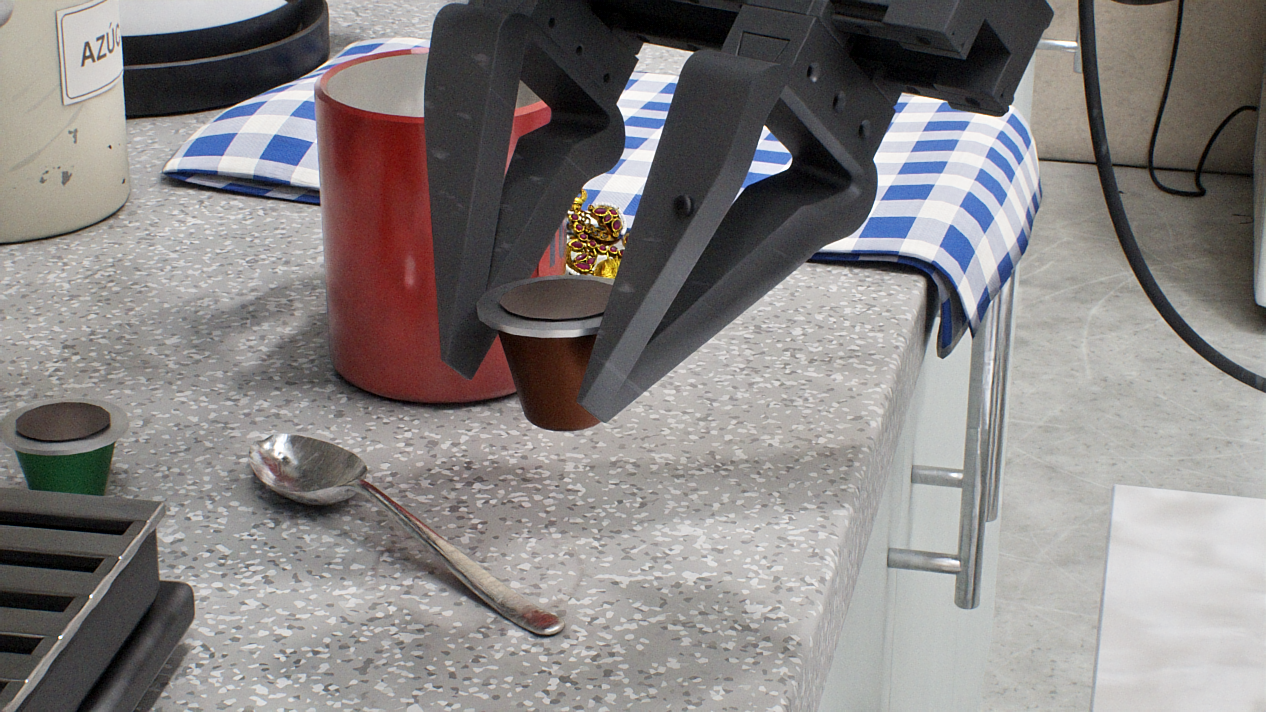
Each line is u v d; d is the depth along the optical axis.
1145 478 2.877
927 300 0.941
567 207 0.586
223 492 0.761
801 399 0.829
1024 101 1.982
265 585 0.708
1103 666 1.014
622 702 0.653
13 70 0.925
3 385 0.831
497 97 0.562
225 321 0.884
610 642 0.681
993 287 0.971
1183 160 3.851
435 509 0.753
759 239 0.543
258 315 0.889
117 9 0.965
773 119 0.544
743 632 0.687
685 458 0.787
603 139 0.593
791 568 0.721
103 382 0.834
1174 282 3.436
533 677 0.664
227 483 0.767
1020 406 3.055
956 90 0.534
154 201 0.995
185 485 0.765
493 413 0.816
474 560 0.723
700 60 0.526
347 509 0.752
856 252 0.936
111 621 0.618
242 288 0.912
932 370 1.367
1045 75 3.847
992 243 0.976
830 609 0.724
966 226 0.960
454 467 0.779
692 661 0.673
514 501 0.758
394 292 0.804
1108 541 1.115
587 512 0.752
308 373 0.843
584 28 0.582
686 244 0.525
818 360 0.859
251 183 1.007
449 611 0.696
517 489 0.766
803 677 0.677
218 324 0.881
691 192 0.522
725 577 0.716
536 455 0.788
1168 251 3.544
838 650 1.040
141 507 0.648
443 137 0.566
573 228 0.906
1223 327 3.292
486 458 0.785
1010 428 2.997
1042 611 2.589
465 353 0.564
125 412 0.747
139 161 1.039
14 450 0.786
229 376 0.840
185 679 0.661
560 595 0.705
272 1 1.126
